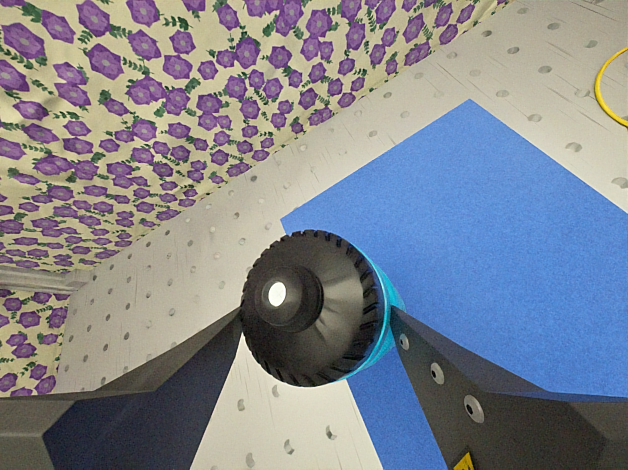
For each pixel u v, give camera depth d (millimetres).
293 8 262
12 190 319
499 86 303
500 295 226
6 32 208
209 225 417
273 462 252
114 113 286
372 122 360
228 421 286
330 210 330
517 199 248
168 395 68
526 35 314
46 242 409
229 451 273
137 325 399
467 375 67
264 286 88
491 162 271
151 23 234
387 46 331
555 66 285
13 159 290
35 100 252
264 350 100
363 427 233
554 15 308
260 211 383
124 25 229
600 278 204
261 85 317
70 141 295
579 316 201
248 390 289
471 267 243
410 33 327
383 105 363
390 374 237
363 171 332
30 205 345
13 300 429
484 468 62
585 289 205
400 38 328
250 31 266
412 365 95
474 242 250
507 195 253
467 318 229
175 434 71
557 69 283
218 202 429
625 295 195
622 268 201
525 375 201
